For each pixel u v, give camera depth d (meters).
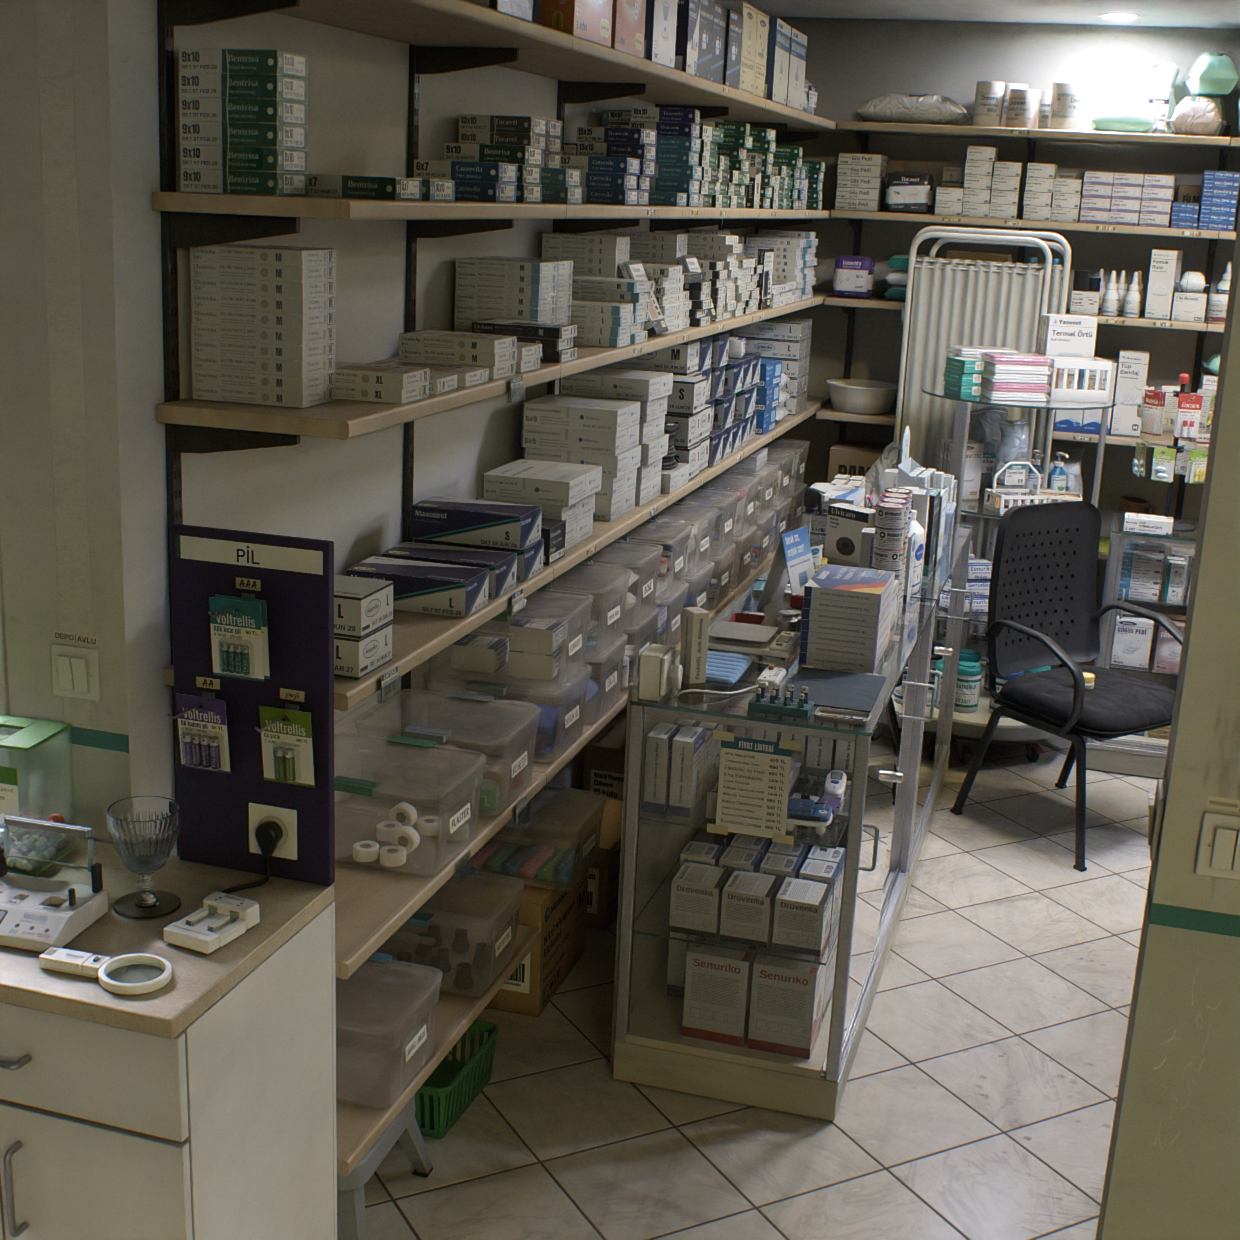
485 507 3.324
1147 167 6.089
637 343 3.869
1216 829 2.042
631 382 4.054
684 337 4.250
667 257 4.548
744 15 4.567
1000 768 5.754
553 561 3.463
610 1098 3.538
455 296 3.547
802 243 5.769
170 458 2.563
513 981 3.863
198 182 2.452
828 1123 3.477
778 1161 3.330
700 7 4.108
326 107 2.938
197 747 2.418
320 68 2.898
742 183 4.752
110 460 2.448
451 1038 3.153
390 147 3.213
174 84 2.439
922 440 6.115
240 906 2.285
